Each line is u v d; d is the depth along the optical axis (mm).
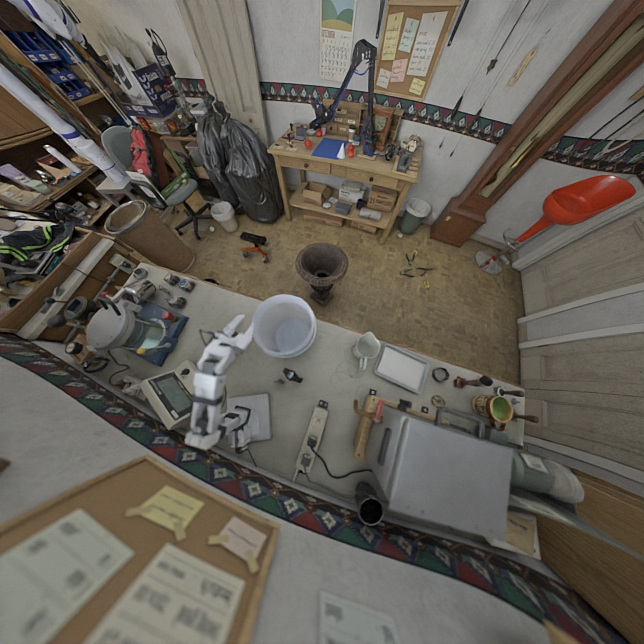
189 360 604
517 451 385
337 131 1339
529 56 806
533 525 383
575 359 1050
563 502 365
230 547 240
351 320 1590
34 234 711
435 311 1625
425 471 262
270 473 494
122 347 470
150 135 1165
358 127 1267
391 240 1906
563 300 1280
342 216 1769
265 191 1620
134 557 186
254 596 190
